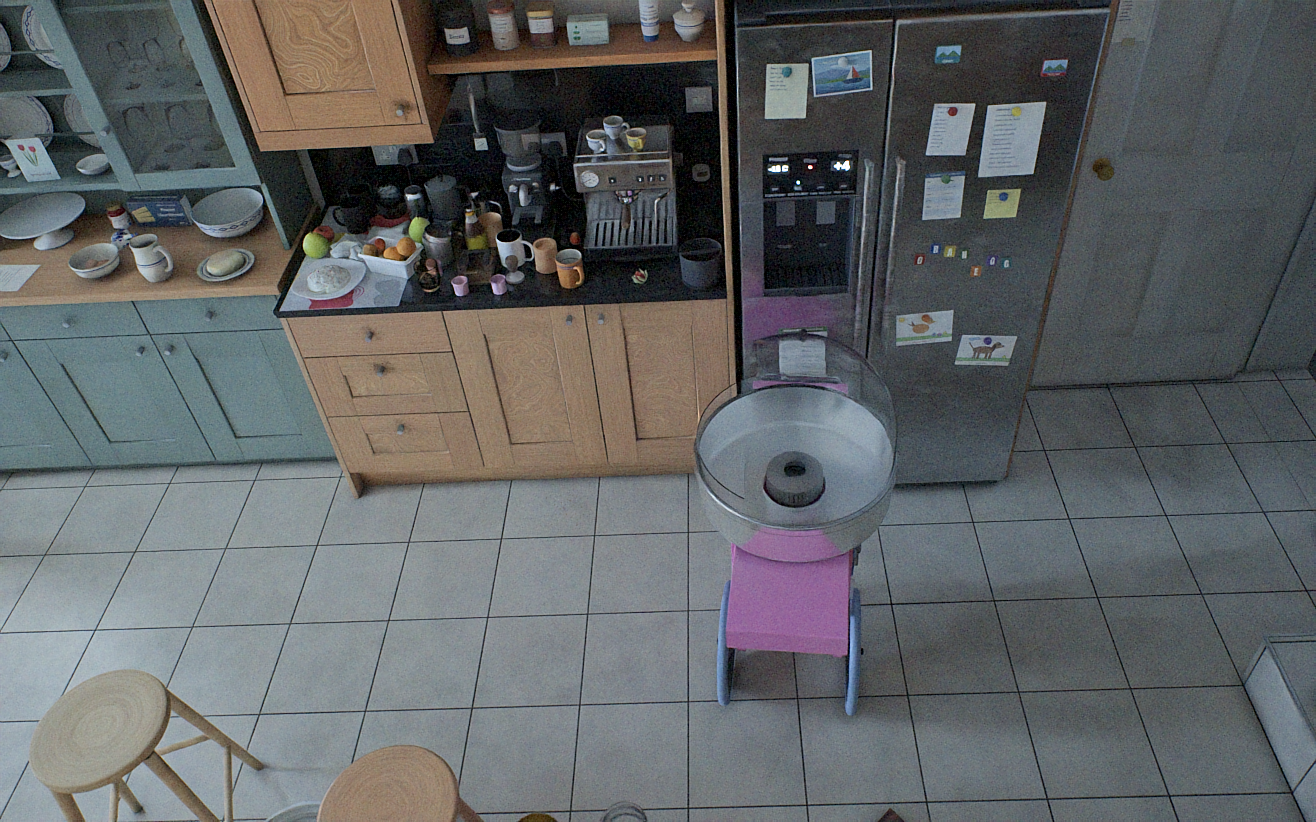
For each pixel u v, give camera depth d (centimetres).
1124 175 341.4
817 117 265.0
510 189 326.5
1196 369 399.6
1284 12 305.6
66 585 358.1
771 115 264.5
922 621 328.3
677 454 365.3
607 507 371.5
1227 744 292.3
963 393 330.7
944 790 286.7
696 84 334.3
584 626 333.9
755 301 305.4
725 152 282.4
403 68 296.7
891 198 281.4
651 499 373.3
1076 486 367.0
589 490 378.2
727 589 298.5
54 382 360.5
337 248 335.0
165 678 327.7
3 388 363.4
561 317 323.2
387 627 337.9
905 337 314.7
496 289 317.0
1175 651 315.3
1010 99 261.6
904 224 287.1
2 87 318.9
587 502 373.9
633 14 320.6
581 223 346.0
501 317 323.2
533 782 295.0
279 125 308.9
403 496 381.0
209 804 295.3
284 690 322.1
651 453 365.0
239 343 348.5
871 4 254.8
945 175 276.0
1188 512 355.5
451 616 339.6
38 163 326.8
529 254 334.0
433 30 317.6
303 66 297.0
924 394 331.0
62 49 294.8
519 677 321.0
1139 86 321.4
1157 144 335.1
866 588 339.0
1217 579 334.2
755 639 247.6
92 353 351.5
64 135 335.5
